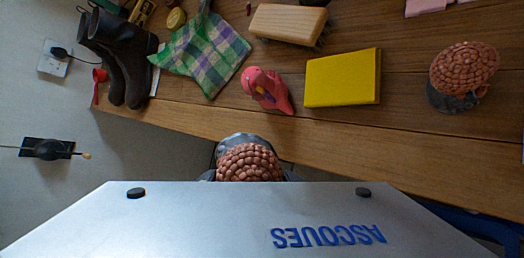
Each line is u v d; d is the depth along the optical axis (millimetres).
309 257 53
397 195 87
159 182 92
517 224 697
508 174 262
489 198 267
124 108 895
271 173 157
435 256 55
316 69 402
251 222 66
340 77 373
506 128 270
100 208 72
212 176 163
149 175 1441
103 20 667
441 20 327
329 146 386
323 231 63
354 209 75
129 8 985
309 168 1341
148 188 86
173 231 61
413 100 327
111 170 1259
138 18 889
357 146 360
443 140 299
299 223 67
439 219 71
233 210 73
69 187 1123
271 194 85
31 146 993
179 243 57
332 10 432
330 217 70
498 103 277
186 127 633
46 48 965
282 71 474
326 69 391
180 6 782
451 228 67
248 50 532
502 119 273
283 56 480
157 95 762
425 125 313
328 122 395
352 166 359
